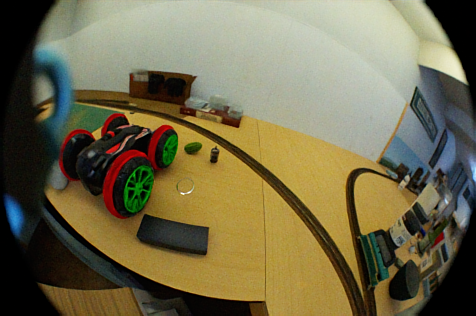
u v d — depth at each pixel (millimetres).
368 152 805
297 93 671
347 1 318
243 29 518
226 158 412
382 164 859
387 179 646
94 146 166
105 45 503
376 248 176
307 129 775
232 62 616
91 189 156
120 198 145
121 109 510
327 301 131
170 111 590
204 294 136
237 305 688
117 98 608
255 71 633
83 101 488
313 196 363
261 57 591
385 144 746
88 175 145
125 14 405
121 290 104
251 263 193
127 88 696
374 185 517
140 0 379
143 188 212
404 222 194
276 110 735
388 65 462
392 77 495
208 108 632
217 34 538
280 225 268
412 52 304
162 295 255
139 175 184
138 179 185
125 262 131
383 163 852
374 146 771
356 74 550
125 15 409
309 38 502
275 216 285
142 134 265
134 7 401
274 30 507
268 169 418
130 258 140
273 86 666
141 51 570
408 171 864
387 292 97
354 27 409
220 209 270
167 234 177
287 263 200
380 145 758
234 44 564
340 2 339
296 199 332
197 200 273
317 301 134
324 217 305
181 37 543
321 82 619
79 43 419
